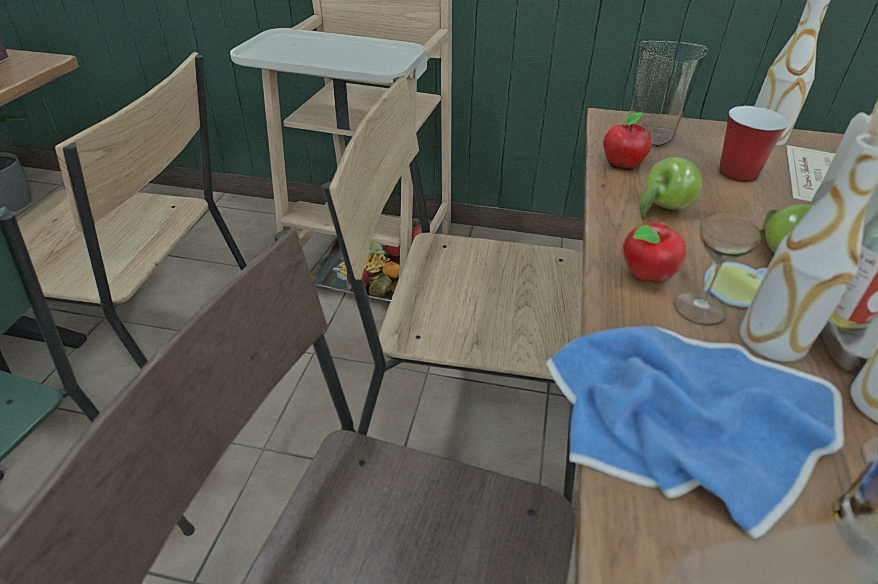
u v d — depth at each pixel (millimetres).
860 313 690
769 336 661
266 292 725
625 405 567
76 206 988
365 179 1009
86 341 1717
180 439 618
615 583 476
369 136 1037
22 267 820
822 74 1684
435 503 851
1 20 2088
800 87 1040
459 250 1331
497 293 1219
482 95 1921
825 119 1761
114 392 1575
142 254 1287
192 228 2176
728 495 515
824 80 1693
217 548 1257
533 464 1441
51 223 1369
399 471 890
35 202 2287
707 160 1057
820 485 551
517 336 1122
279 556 785
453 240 1361
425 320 1150
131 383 556
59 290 1187
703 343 689
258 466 1415
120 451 543
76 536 495
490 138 2009
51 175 2447
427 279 1248
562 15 1724
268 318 735
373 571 773
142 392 565
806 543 506
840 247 580
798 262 603
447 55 1694
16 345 1696
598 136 1120
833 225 576
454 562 786
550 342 1112
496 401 1589
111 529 533
